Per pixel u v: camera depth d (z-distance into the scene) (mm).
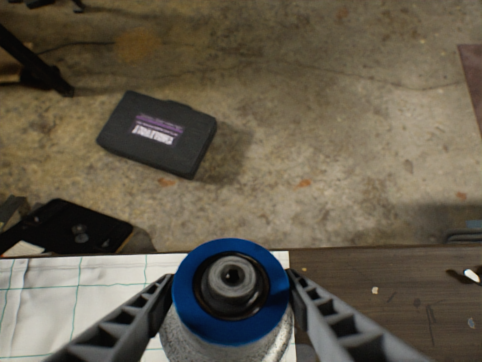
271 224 1038
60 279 227
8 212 988
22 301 222
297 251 239
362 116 1176
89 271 229
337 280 234
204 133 1010
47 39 1242
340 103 1190
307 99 1192
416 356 52
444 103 1203
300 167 1104
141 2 1315
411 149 1139
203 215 1041
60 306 222
